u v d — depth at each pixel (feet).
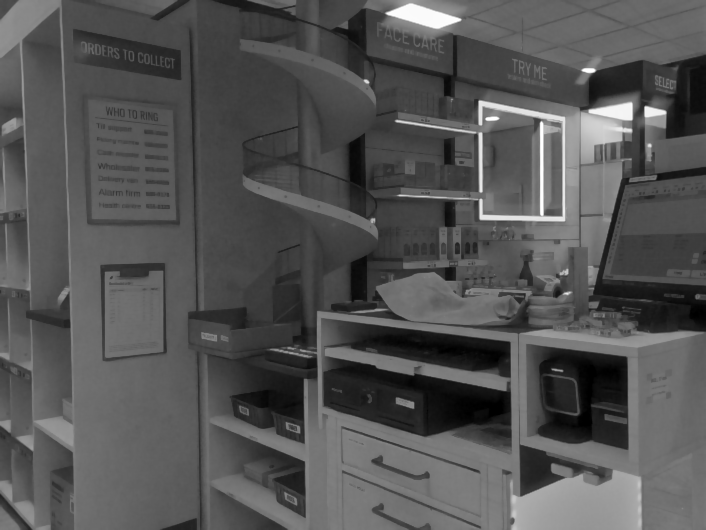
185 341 8.098
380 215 9.805
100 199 7.384
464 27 17.308
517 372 4.426
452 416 5.287
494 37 18.193
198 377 8.240
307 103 7.698
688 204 4.771
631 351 3.823
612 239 5.385
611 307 4.746
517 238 11.996
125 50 7.562
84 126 7.269
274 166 8.357
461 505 4.852
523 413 4.401
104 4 15.664
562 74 12.478
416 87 10.254
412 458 5.224
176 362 8.027
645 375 3.852
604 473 4.127
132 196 7.616
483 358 5.010
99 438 7.451
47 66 8.530
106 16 7.437
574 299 5.373
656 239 4.955
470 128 9.863
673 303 4.725
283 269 8.818
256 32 8.499
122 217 7.545
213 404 7.905
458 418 5.334
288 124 8.837
